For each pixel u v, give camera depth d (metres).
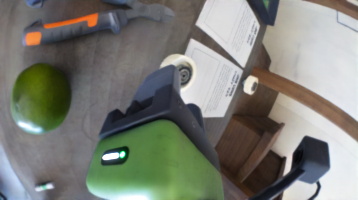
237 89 0.363
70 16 0.085
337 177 0.445
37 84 0.057
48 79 0.067
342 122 0.154
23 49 0.059
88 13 0.097
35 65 0.059
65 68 0.109
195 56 0.214
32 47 0.068
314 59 0.746
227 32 0.229
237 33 0.248
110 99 0.165
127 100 0.183
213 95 0.296
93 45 0.120
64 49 0.099
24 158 0.092
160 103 0.056
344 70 0.485
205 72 0.246
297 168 0.051
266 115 1.052
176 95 0.064
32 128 0.057
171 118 0.054
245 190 0.370
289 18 0.885
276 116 1.068
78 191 0.187
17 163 0.080
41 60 0.084
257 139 0.402
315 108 0.226
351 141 0.404
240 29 0.247
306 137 0.057
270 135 0.359
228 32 0.231
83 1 0.085
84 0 0.085
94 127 0.166
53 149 0.130
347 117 0.141
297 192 0.747
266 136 0.369
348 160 0.391
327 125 0.647
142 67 0.173
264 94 0.721
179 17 0.165
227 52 0.263
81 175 0.180
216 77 0.273
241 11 0.222
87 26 0.090
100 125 0.171
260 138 0.396
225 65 0.272
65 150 0.145
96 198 0.228
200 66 0.231
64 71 0.110
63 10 0.075
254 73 0.378
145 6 0.122
